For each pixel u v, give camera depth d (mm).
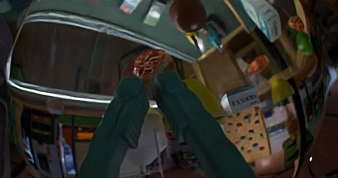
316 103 1049
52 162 2095
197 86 174
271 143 2272
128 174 1316
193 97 72
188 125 58
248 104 282
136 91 72
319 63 859
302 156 435
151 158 206
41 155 1852
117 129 57
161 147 209
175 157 4836
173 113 63
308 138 596
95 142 52
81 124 2734
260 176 2154
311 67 560
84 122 2814
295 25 74
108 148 50
